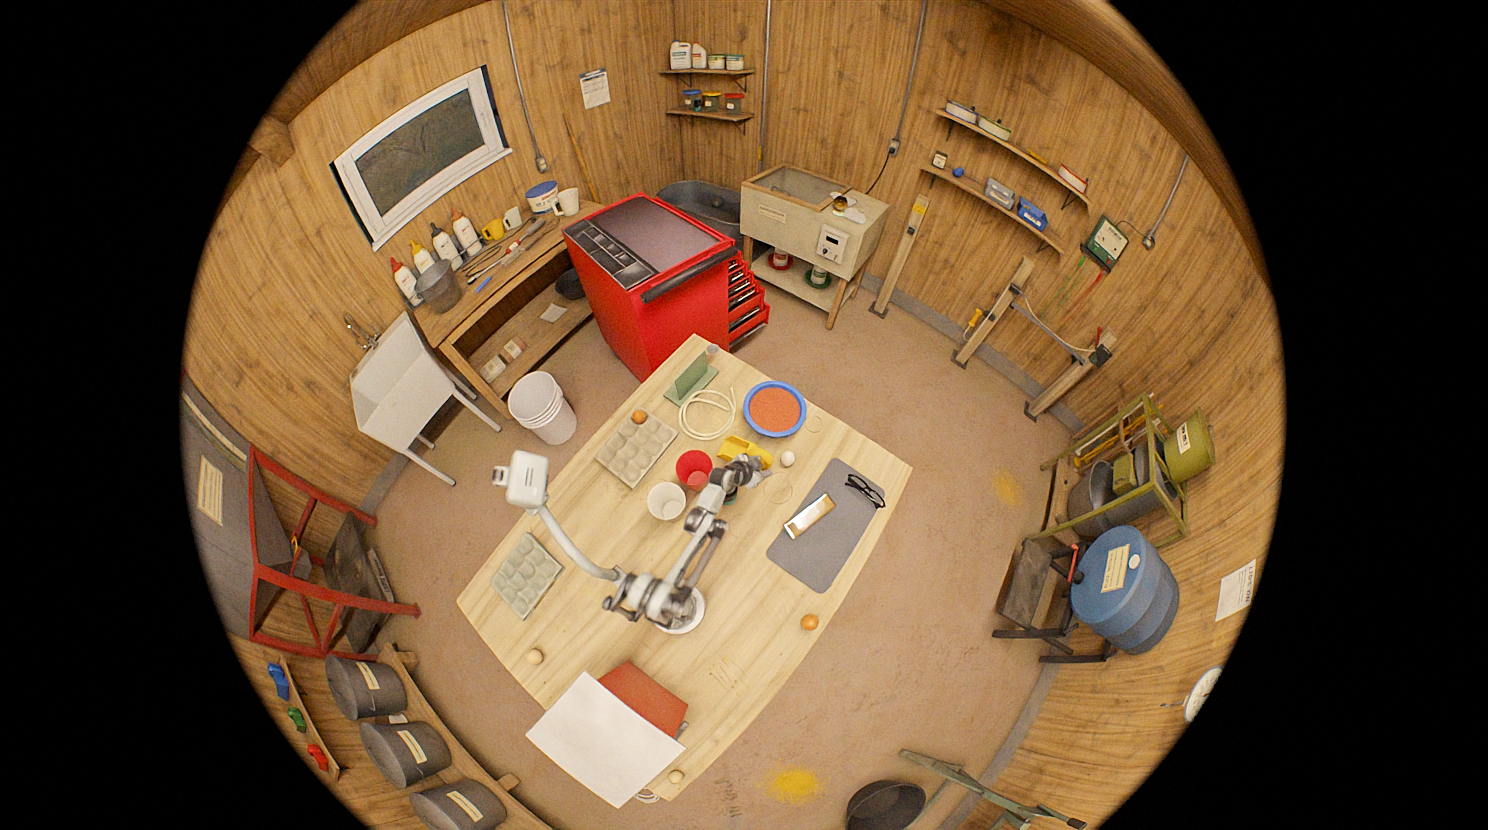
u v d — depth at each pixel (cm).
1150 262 77.4
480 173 133.5
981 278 185.3
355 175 64.6
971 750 96.3
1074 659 89.5
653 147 227.4
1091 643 88.8
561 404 174.1
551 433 178.9
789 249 201.5
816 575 84.2
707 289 142.2
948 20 68.2
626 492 95.3
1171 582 43.5
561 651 72.0
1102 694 53.3
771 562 86.5
